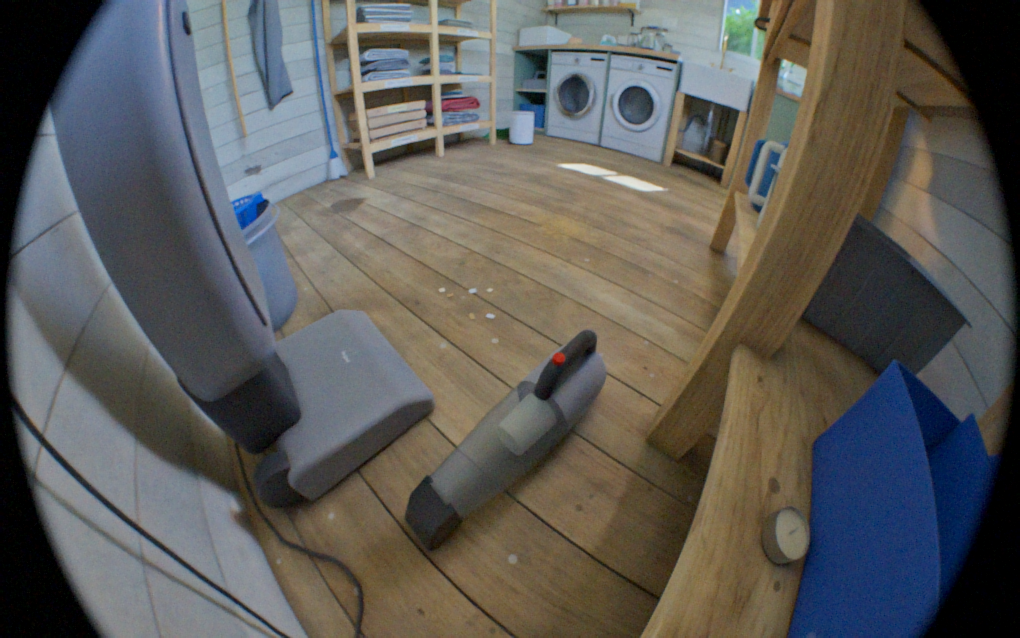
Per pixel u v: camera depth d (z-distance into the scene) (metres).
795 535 0.105
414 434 0.438
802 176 0.143
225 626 0.098
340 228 1.008
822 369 0.220
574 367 0.412
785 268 0.188
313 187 1.532
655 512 0.346
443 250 0.857
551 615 0.256
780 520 0.115
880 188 0.379
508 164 1.659
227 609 0.117
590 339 0.397
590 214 1.097
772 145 0.421
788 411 0.187
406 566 0.293
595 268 0.803
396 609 0.249
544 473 0.400
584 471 0.401
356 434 0.353
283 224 1.103
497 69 2.257
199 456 0.250
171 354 0.156
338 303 0.671
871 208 0.433
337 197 1.310
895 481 0.053
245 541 0.235
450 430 0.447
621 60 1.790
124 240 0.089
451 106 1.778
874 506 0.061
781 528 0.111
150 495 0.113
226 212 0.212
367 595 0.255
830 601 0.053
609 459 0.413
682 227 1.089
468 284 0.731
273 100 1.027
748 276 0.225
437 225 0.989
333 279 0.750
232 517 0.243
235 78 0.811
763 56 0.477
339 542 0.300
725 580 0.107
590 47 1.826
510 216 1.048
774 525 0.113
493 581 0.288
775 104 1.187
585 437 0.442
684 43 1.683
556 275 0.769
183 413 0.261
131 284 0.105
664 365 0.550
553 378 0.361
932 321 0.110
